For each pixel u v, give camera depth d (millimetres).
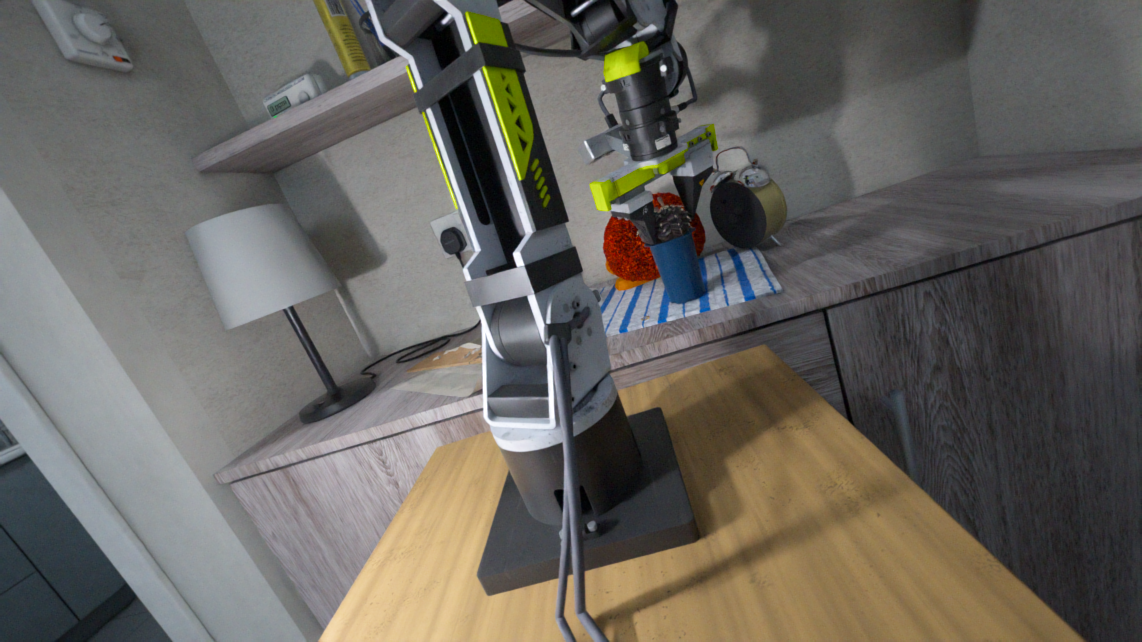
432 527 373
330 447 608
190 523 668
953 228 513
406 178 931
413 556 346
